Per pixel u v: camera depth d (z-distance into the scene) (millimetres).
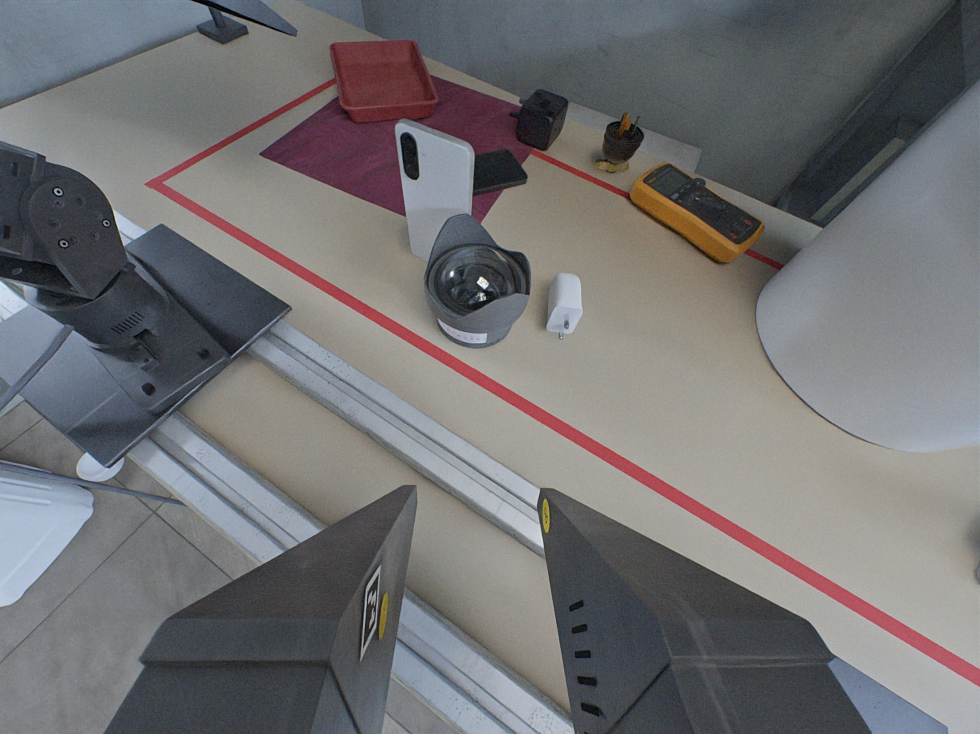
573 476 357
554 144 602
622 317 450
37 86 750
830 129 851
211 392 366
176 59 626
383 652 90
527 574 315
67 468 969
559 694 280
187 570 888
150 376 310
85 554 886
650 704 59
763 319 447
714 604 63
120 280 289
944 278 278
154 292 327
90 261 260
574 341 428
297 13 734
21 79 729
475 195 525
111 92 571
